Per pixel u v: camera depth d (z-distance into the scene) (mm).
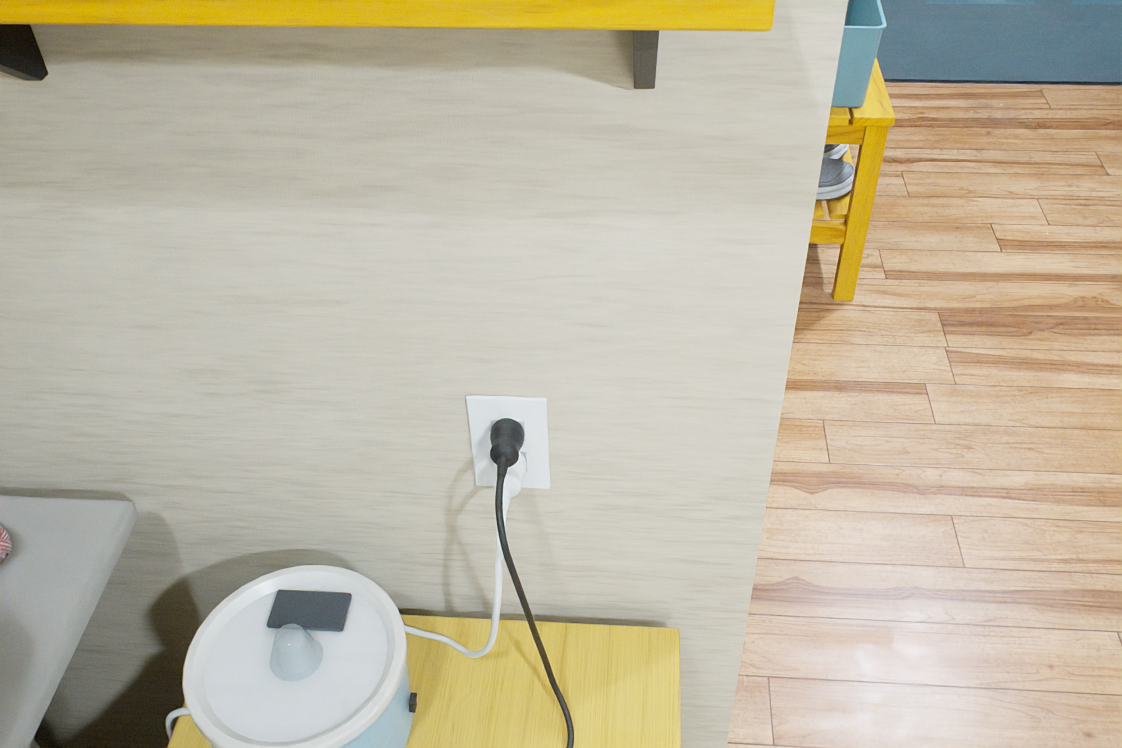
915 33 2996
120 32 709
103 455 1002
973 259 2458
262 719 889
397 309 854
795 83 698
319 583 991
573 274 817
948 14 2953
